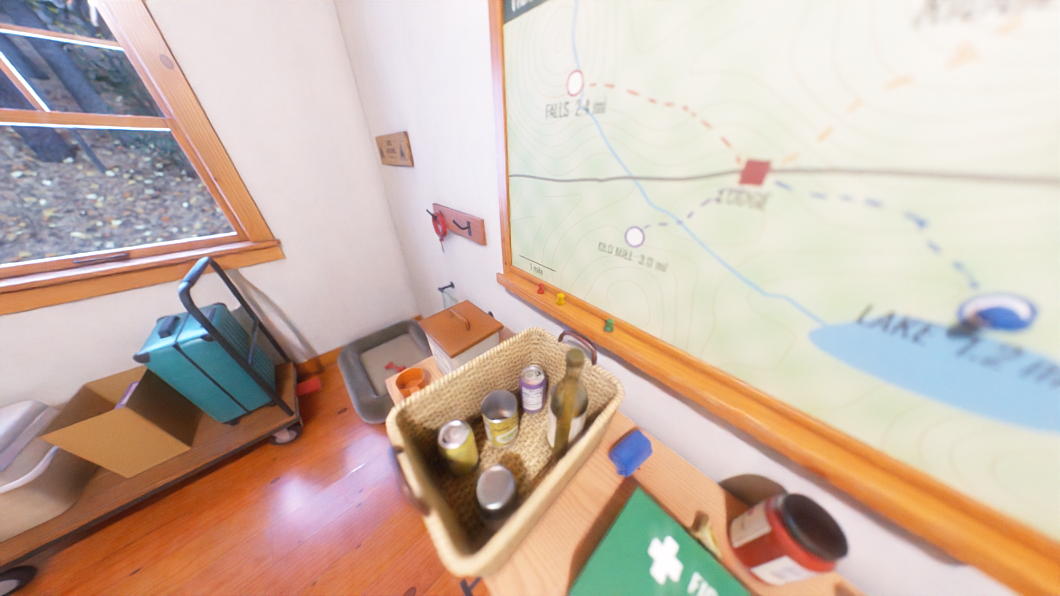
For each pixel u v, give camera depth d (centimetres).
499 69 47.7
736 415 33.4
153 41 78.9
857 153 21.4
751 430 32.5
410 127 92.6
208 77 91.0
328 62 113.5
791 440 29.3
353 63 115.3
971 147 17.2
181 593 75.0
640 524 34.3
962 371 21.2
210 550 84.5
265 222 119.1
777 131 24.7
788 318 29.9
